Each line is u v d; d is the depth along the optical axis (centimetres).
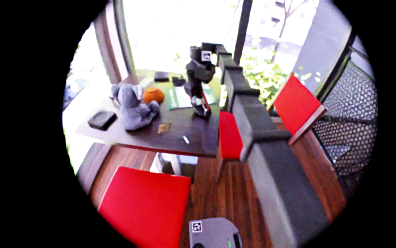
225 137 95.4
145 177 68.7
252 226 95.0
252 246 84.6
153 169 118.0
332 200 112.0
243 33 113.3
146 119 60.7
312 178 128.8
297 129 79.4
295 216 10.6
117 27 105.5
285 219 10.6
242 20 106.4
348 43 113.9
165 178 70.1
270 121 19.7
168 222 55.4
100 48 108.5
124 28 108.1
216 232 78.3
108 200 56.7
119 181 64.7
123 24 105.4
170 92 82.7
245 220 97.9
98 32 98.7
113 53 118.5
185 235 86.1
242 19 105.9
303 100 77.7
